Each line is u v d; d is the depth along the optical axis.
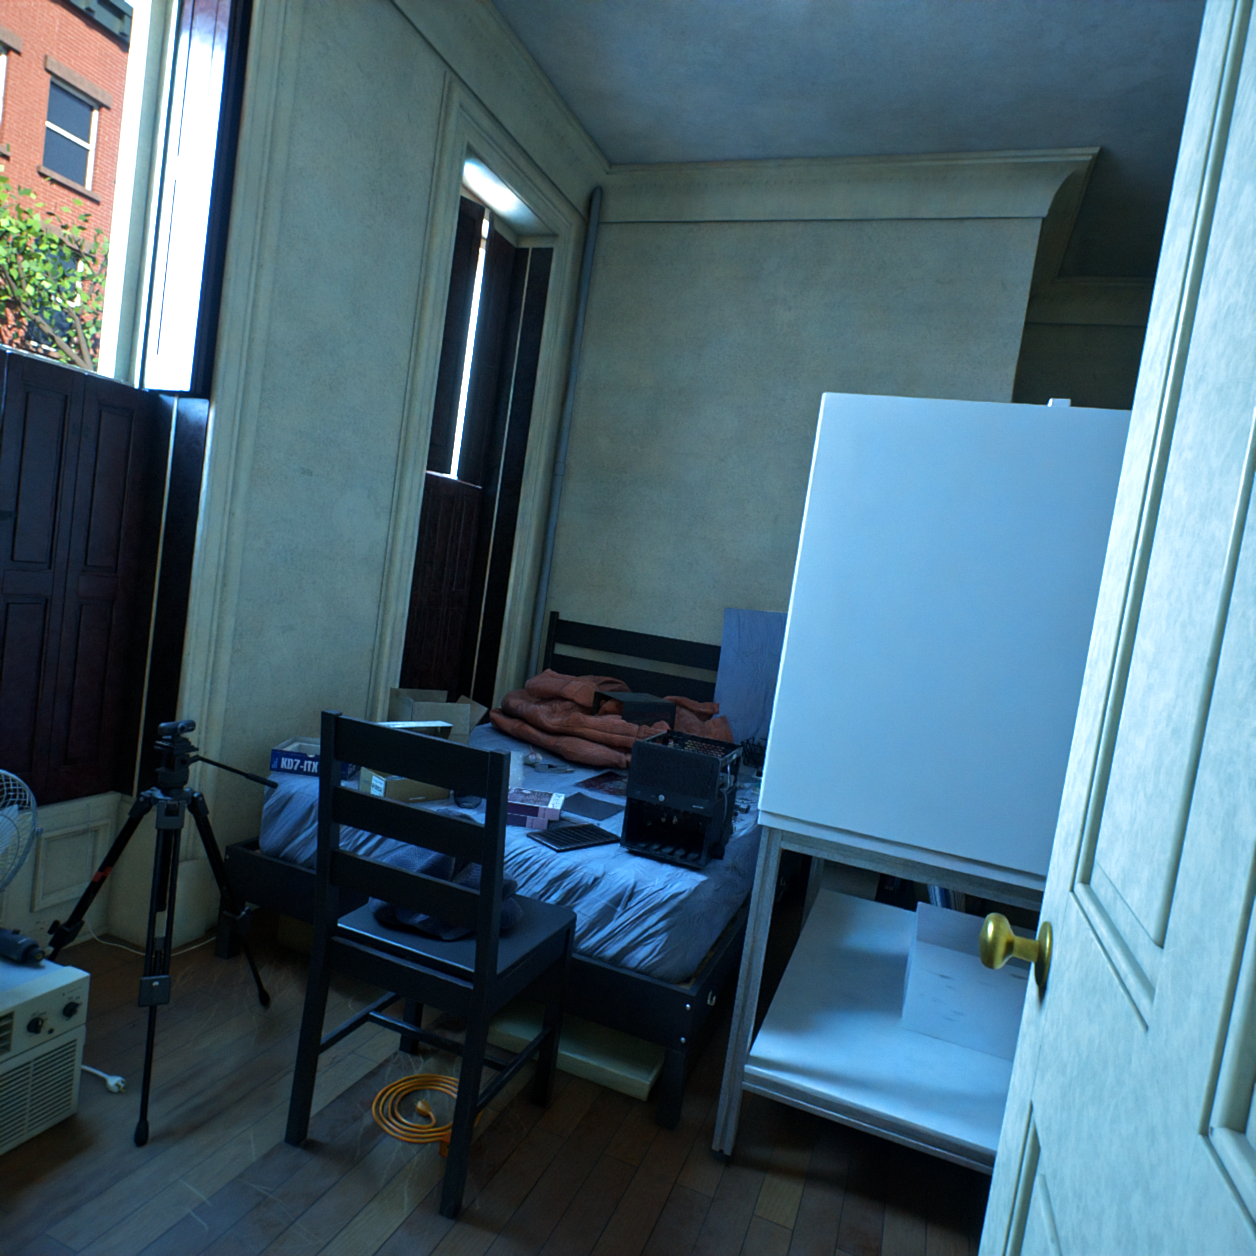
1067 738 1.607
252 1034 2.088
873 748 1.730
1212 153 0.708
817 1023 2.079
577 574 4.263
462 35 3.006
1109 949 0.613
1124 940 0.616
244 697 2.599
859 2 2.691
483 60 3.141
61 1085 1.696
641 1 2.833
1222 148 0.704
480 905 1.559
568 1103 1.997
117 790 2.455
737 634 3.784
